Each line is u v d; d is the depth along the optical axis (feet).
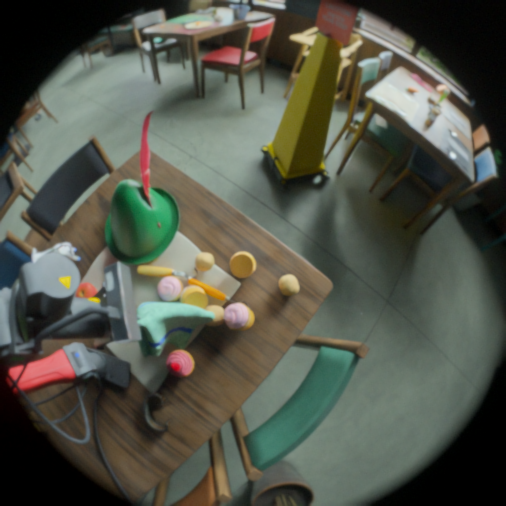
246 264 1.843
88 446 1.337
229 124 5.895
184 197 2.214
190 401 1.630
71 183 2.157
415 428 3.513
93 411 1.488
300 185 5.303
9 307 0.533
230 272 1.999
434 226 5.269
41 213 1.927
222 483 1.214
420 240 5.073
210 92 6.461
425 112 3.324
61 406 1.440
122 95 6.488
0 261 1.634
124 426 1.483
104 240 2.027
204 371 1.723
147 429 1.503
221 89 6.543
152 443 1.459
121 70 7.341
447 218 5.428
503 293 4.753
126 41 7.951
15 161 5.337
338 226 5.011
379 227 5.087
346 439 3.520
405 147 6.162
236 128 5.847
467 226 5.440
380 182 5.562
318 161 4.770
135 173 2.295
